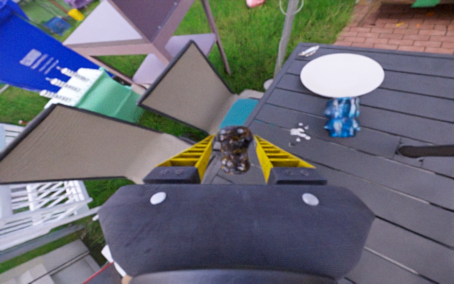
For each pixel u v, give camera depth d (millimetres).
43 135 449
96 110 1056
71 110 471
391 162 339
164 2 545
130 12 444
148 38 523
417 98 378
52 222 767
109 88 1097
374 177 336
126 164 725
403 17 1263
